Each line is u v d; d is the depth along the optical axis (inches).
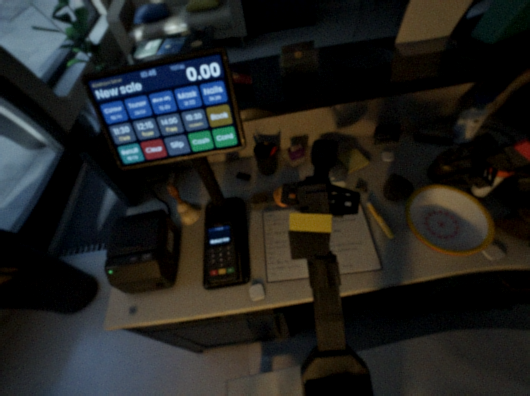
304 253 15.98
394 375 27.53
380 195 33.17
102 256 67.01
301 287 27.80
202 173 26.87
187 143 20.72
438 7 26.68
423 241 27.13
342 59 28.87
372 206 31.69
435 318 50.10
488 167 23.37
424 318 50.32
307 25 128.63
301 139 38.43
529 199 29.02
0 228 62.47
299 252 16.05
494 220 29.40
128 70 18.15
